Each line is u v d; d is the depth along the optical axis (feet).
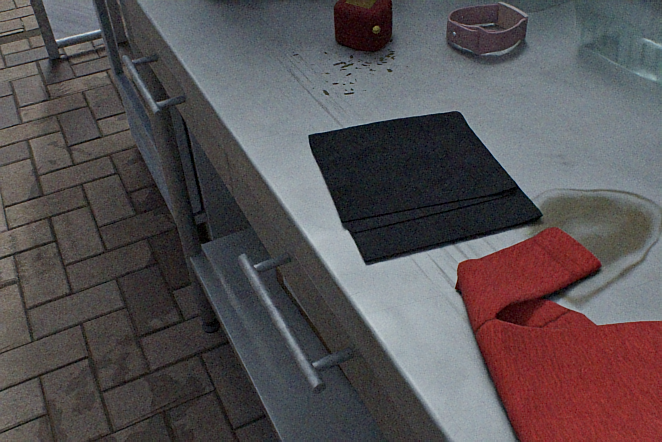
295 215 1.682
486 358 1.282
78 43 8.804
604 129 1.892
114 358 5.137
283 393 3.891
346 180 1.748
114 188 6.694
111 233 6.201
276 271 4.475
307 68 2.224
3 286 5.776
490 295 1.367
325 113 2.019
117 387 4.955
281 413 3.794
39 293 5.680
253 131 1.966
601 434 1.154
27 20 9.688
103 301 5.579
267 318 4.312
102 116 7.685
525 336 1.311
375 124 1.908
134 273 5.802
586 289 1.458
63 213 6.460
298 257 1.730
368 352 1.462
